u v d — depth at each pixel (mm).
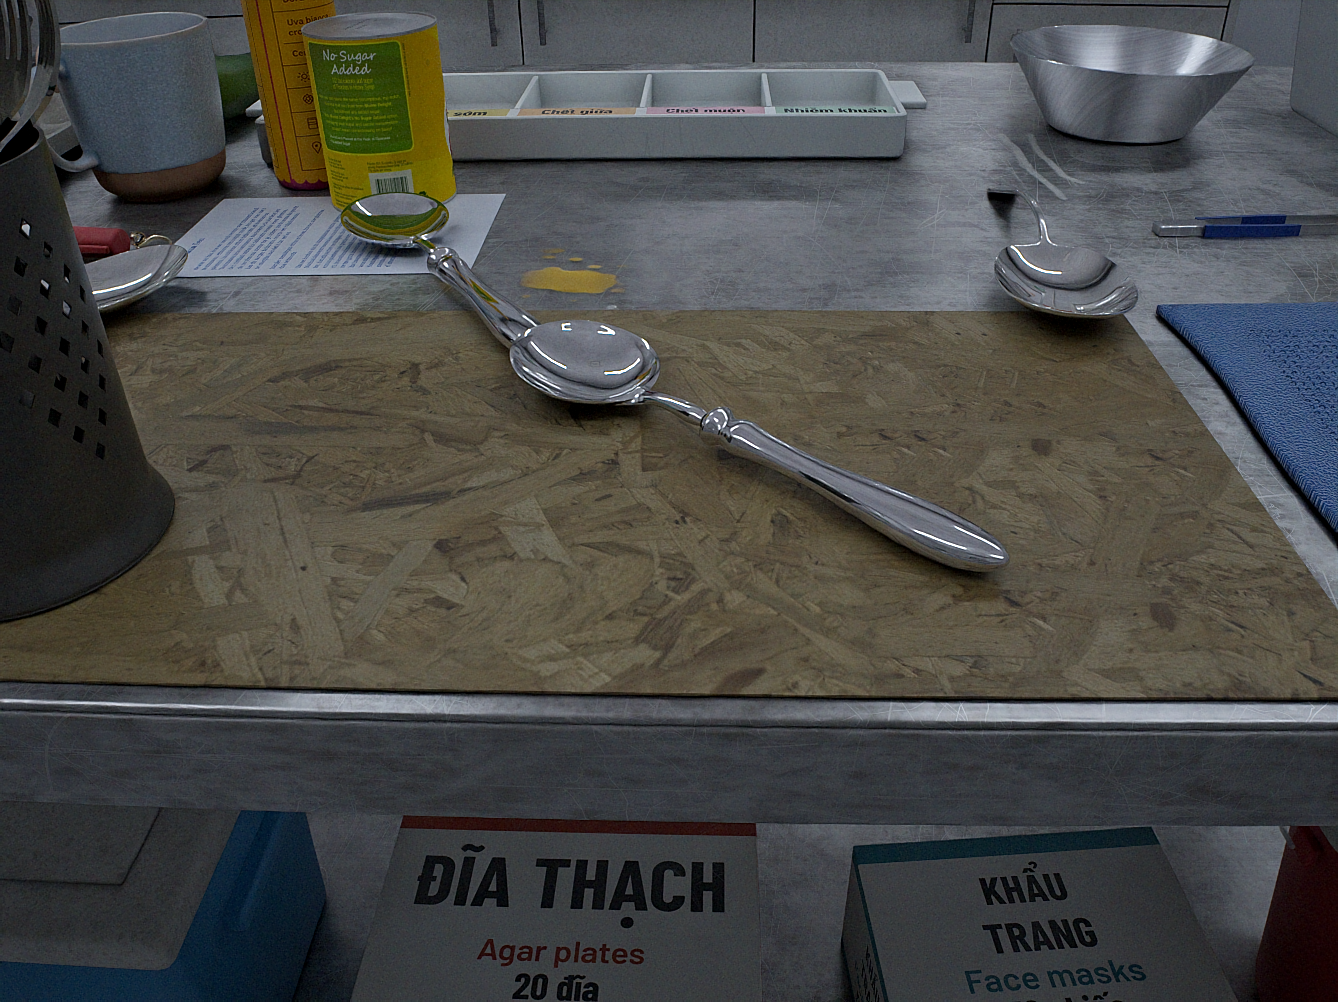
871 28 2030
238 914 800
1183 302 521
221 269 576
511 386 456
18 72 328
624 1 2021
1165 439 412
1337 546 357
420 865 882
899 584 342
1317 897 802
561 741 305
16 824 771
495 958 810
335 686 309
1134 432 417
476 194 668
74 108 632
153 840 763
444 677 311
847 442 414
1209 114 805
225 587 347
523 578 348
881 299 528
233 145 776
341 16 636
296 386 460
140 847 757
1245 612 328
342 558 359
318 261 582
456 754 310
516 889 861
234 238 615
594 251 586
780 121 701
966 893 873
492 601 339
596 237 604
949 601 335
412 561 357
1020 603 334
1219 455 402
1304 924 828
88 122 633
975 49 2042
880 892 876
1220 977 803
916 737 300
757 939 820
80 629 331
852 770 308
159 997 741
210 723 308
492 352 483
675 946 817
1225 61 755
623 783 314
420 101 613
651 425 427
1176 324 492
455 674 312
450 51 2082
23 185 297
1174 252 574
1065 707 299
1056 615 328
